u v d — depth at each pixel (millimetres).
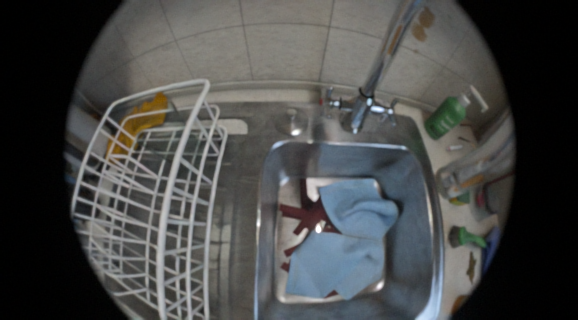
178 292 134
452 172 65
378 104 230
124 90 265
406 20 91
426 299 135
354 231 325
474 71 164
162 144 266
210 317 134
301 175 401
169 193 104
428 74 233
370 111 235
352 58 249
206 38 207
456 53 156
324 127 281
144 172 236
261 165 245
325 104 232
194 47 219
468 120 314
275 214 360
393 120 227
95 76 174
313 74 295
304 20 190
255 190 227
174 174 112
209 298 152
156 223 196
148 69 234
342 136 273
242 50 242
